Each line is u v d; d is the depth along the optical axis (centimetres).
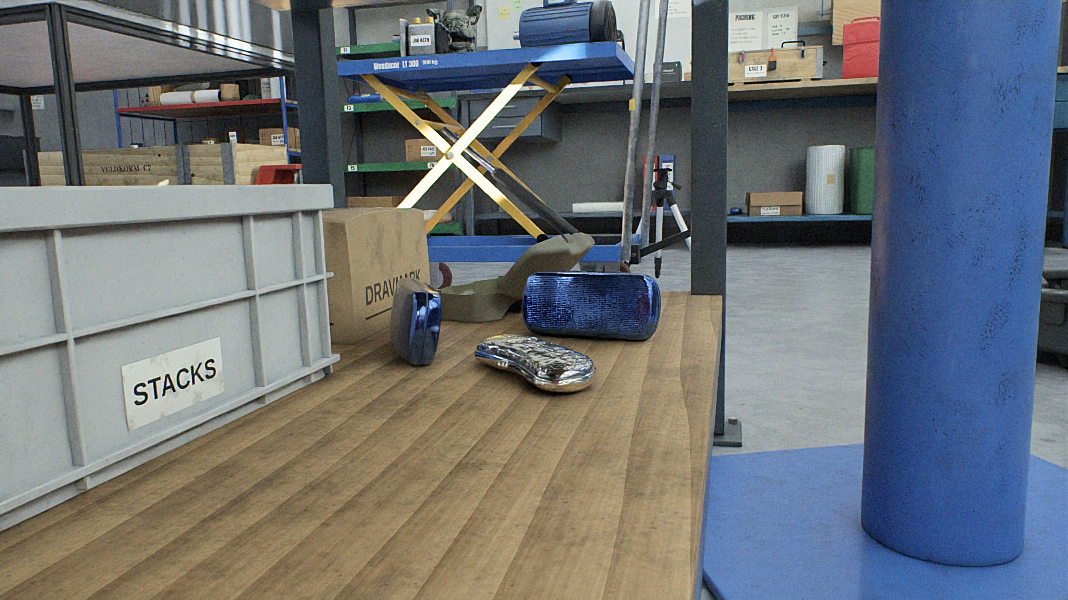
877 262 75.5
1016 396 70.4
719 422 112.8
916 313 71.4
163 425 48.6
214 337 53.3
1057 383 138.7
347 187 535.0
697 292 110.8
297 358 63.5
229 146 341.3
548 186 499.3
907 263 71.6
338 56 522.0
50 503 40.6
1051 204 428.6
